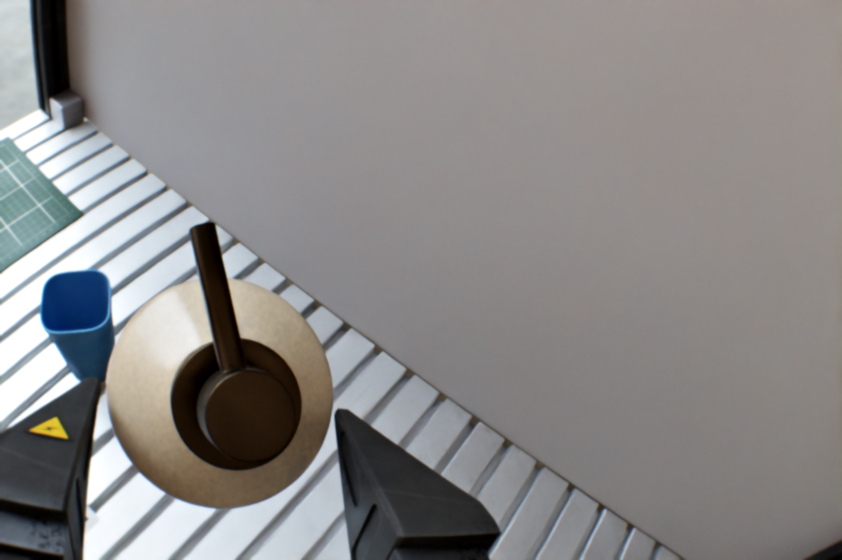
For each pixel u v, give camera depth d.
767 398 0.365
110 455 0.446
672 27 0.276
